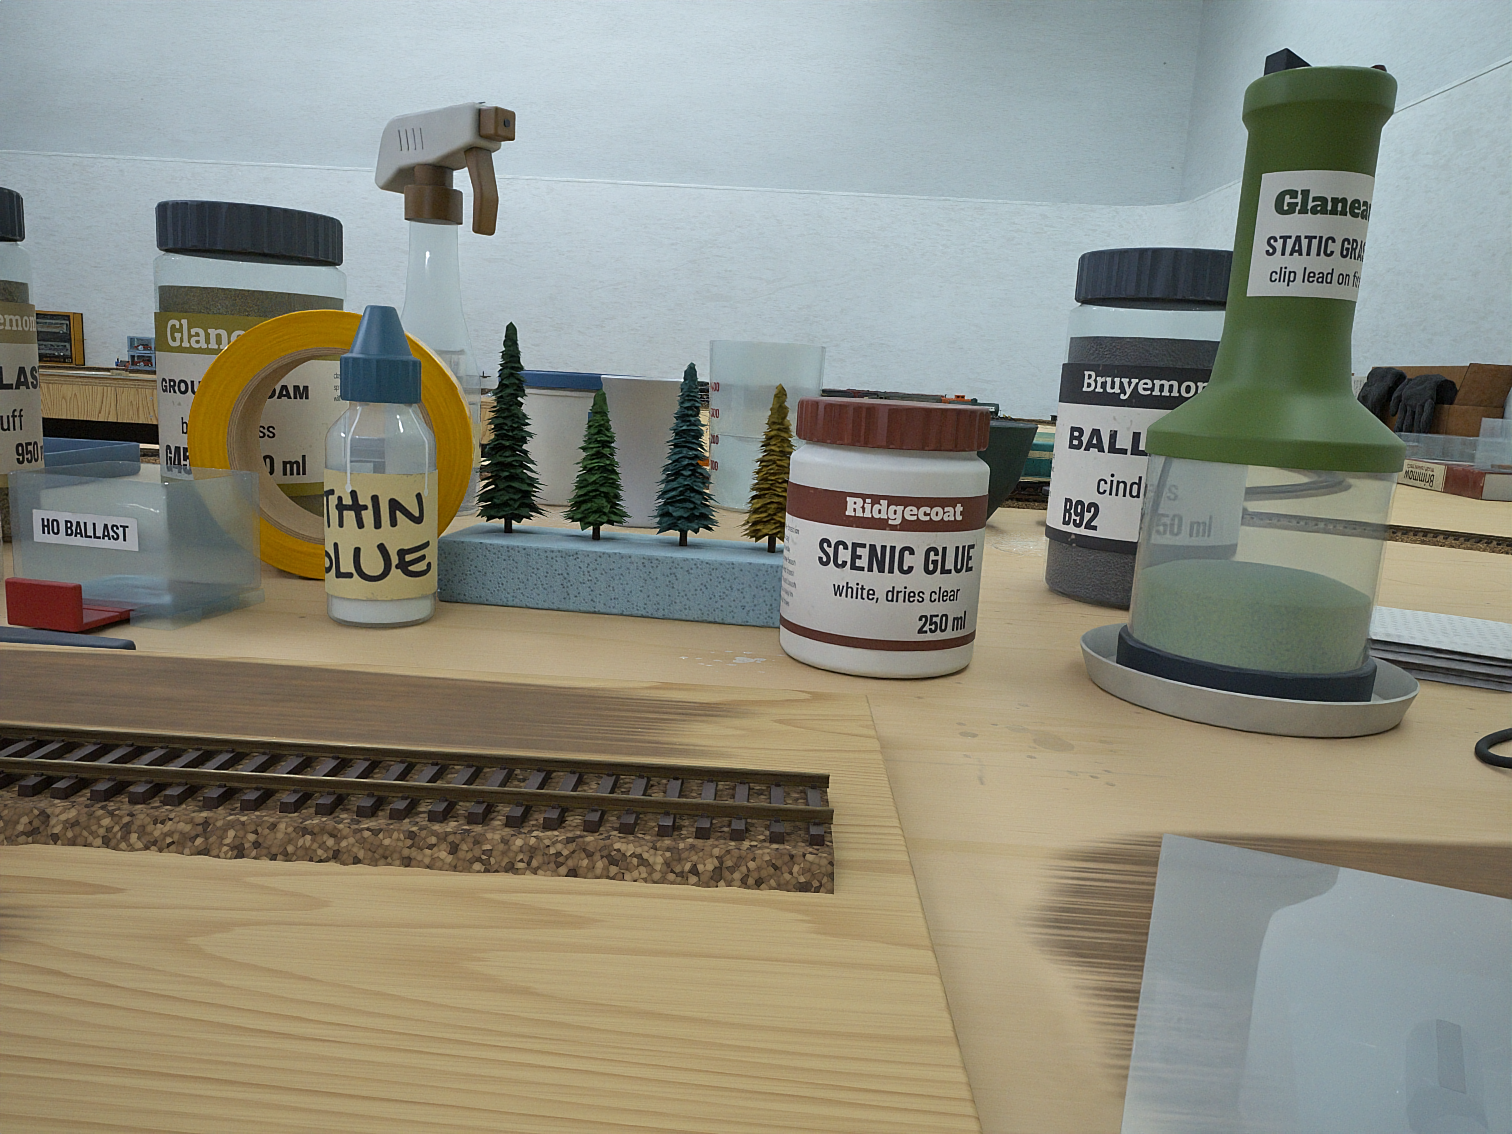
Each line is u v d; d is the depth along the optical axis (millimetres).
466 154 630
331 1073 135
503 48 3044
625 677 354
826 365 3130
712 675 362
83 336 3214
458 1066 137
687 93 3041
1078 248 3042
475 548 441
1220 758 308
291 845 191
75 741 219
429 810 196
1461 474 1280
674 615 436
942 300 3083
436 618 418
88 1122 124
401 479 389
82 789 202
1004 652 415
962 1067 143
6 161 3141
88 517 377
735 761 249
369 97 3084
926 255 3064
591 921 175
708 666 373
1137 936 204
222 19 3066
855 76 3013
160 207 516
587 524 449
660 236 3090
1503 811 280
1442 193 1706
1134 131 3003
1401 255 1814
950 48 2989
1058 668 396
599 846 192
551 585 440
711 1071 139
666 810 200
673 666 370
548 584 440
